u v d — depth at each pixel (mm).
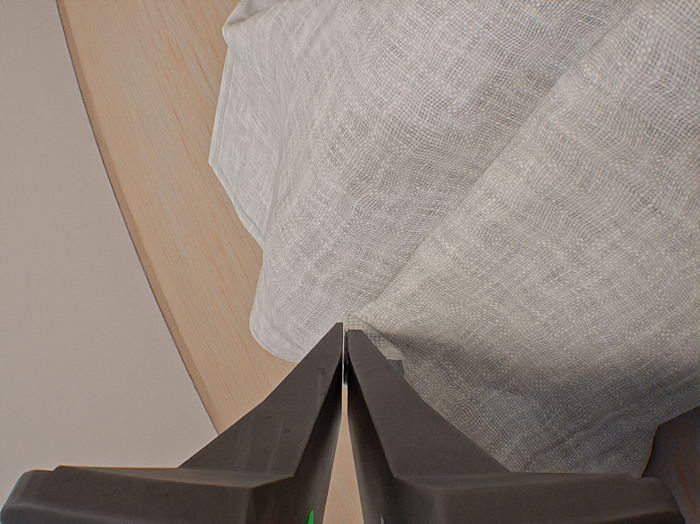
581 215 92
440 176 112
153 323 506
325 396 92
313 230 126
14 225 463
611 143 79
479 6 85
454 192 116
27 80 501
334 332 118
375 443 82
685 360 92
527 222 99
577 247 97
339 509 304
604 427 109
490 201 102
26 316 449
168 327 512
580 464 112
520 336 116
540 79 93
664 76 64
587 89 77
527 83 94
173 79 280
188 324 435
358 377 98
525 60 90
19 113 489
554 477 55
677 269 85
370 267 128
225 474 64
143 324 501
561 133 85
